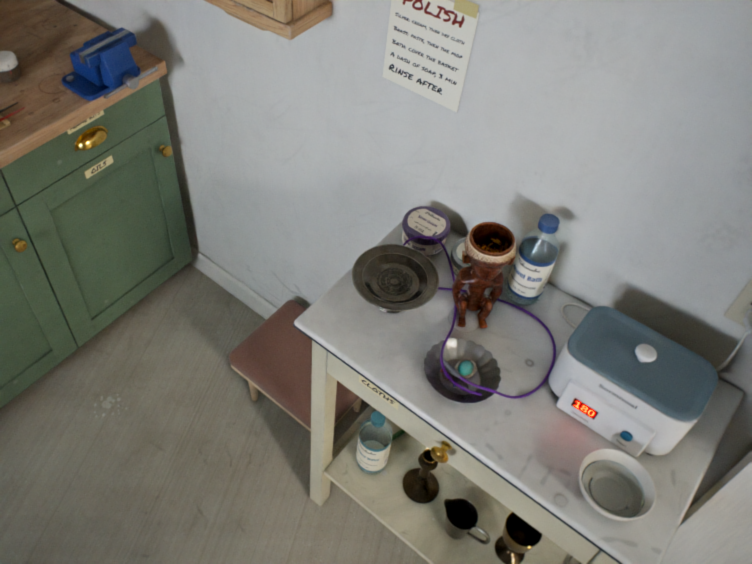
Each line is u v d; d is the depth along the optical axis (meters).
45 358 2.031
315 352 1.337
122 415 2.068
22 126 1.590
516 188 1.245
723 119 0.926
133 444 2.003
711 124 0.941
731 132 0.928
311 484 1.809
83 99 1.659
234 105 1.724
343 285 1.322
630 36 0.948
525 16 1.040
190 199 2.207
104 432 2.032
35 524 1.851
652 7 0.907
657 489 1.039
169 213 2.141
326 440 1.591
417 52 1.220
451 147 1.298
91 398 2.110
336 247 1.773
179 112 1.935
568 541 1.086
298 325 1.265
